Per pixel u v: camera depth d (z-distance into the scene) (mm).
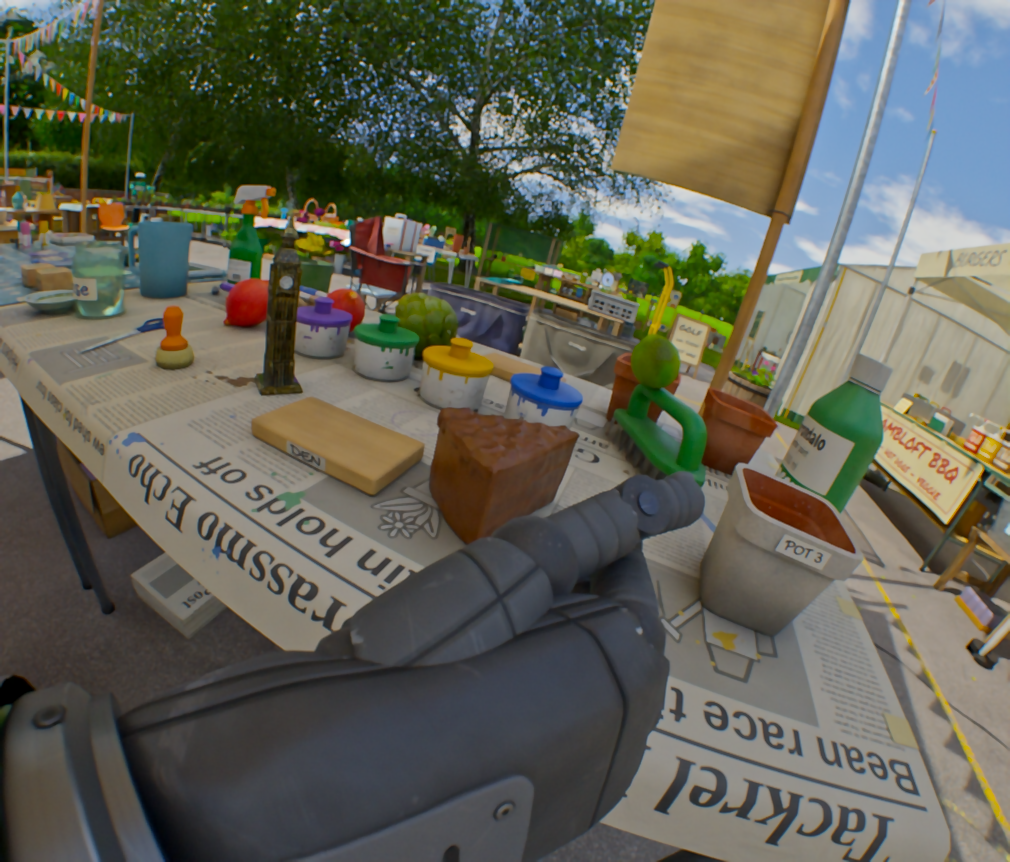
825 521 258
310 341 495
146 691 627
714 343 11246
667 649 223
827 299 4019
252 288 526
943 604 1599
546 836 52
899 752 162
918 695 1013
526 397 419
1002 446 1631
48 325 405
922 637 1319
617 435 484
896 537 2275
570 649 58
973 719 908
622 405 540
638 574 86
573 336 2642
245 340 513
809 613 275
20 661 542
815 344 4228
